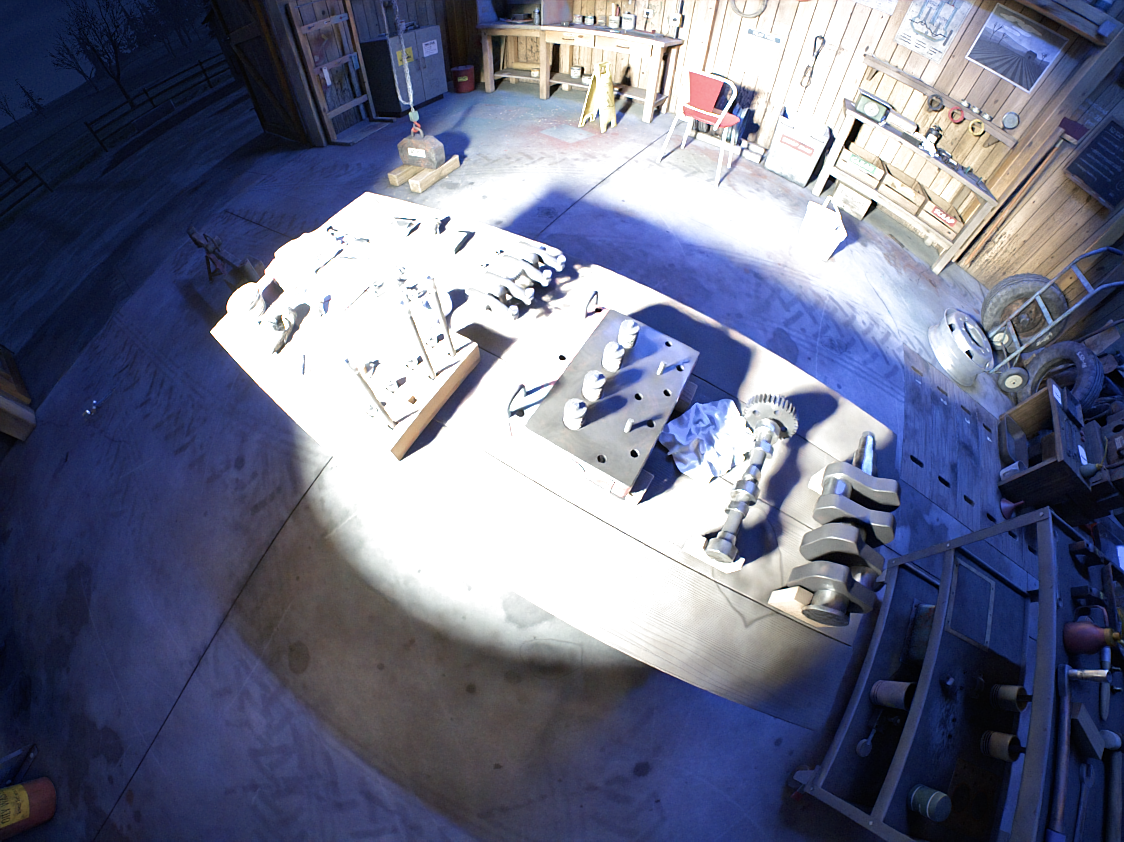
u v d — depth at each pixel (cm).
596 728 101.7
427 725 100.0
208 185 286.5
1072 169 115.6
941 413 158.9
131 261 229.3
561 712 104.5
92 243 269.2
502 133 275.8
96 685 81.1
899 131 182.9
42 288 234.3
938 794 42.2
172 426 147.0
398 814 81.9
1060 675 31.8
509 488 57.7
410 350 66.6
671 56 257.8
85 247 267.6
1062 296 127.7
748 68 237.3
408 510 55.7
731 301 185.2
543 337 70.3
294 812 76.0
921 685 63.2
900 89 171.8
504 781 91.6
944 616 69.7
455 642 114.8
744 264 200.2
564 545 54.1
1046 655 35.2
